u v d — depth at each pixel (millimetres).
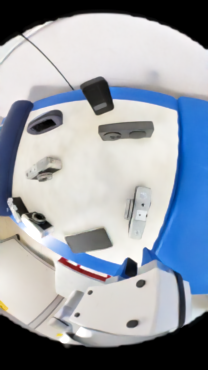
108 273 258
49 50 116
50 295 506
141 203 182
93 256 272
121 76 276
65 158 297
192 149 193
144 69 205
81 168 283
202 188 173
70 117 302
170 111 220
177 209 206
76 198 285
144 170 243
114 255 253
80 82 344
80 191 282
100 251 264
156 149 235
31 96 425
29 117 368
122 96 262
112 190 260
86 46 128
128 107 254
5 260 644
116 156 260
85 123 286
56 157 306
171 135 224
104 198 266
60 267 375
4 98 353
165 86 250
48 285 642
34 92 390
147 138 242
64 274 370
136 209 184
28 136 356
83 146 285
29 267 783
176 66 123
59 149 305
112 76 286
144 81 270
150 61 155
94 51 155
